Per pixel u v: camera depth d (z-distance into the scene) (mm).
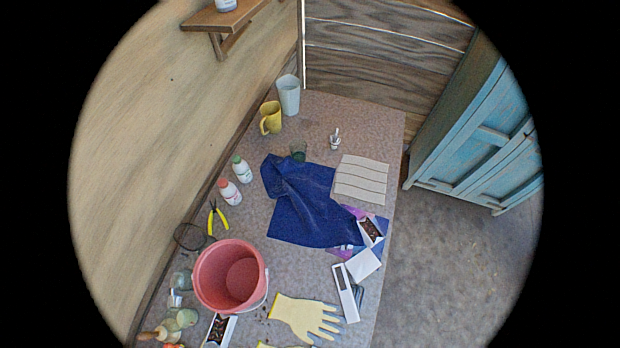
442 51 1101
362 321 604
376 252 697
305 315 606
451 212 1598
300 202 743
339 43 1282
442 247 1474
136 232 541
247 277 661
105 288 458
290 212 762
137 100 442
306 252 701
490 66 745
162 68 479
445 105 1215
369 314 612
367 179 826
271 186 811
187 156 673
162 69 480
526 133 875
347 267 643
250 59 855
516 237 1482
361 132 938
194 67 581
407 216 1590
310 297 638
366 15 1083
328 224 740
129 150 462
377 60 1299
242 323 603
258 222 750
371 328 594
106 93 360
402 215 1594
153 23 398
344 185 814
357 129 946
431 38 1064
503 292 1297
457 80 1100
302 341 582
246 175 776
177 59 513
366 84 1480
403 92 1433
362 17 1100
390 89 1449
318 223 742
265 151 894
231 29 453
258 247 710
